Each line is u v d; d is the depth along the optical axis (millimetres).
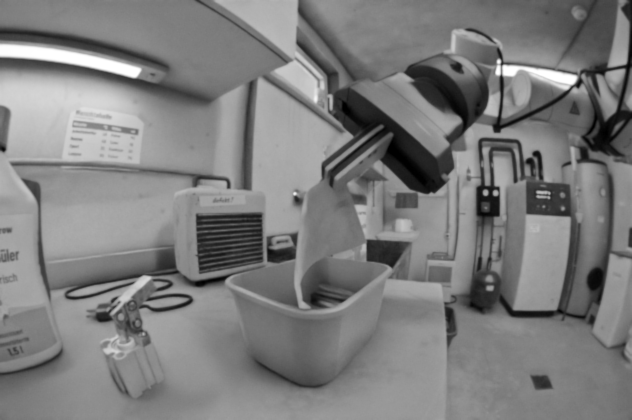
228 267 446
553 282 1312
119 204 405
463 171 2303
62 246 277
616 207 796
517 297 1542
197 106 569
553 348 895
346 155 154
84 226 327
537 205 1407
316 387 161
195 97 556
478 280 1863
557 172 1590
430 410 118
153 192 487
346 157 157
